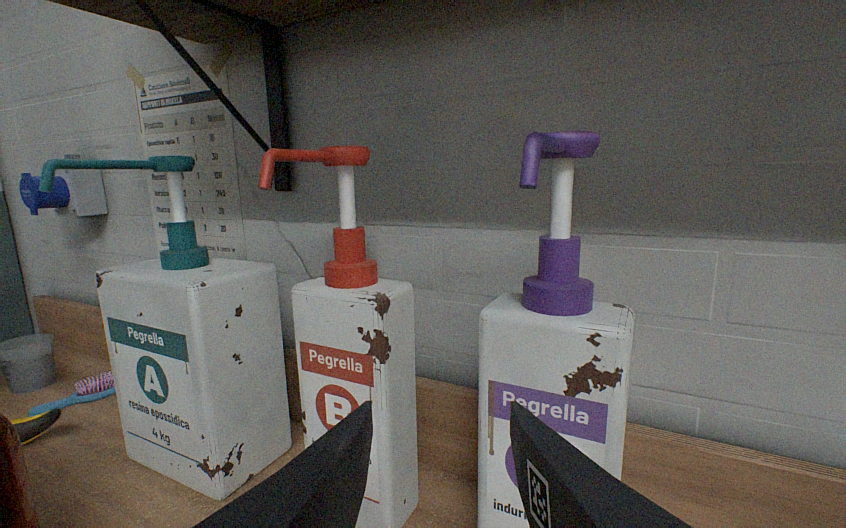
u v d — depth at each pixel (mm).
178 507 454
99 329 813
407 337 394
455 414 480
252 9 459
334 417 399
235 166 606
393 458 389
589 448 292
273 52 518
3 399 689
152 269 474
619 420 282
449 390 481
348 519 97
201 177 643
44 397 692
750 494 360
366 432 111
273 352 503
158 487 484
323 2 444
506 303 323
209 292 423
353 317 366
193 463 461
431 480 485
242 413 470
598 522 69
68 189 730
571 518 77
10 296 969
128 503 461
